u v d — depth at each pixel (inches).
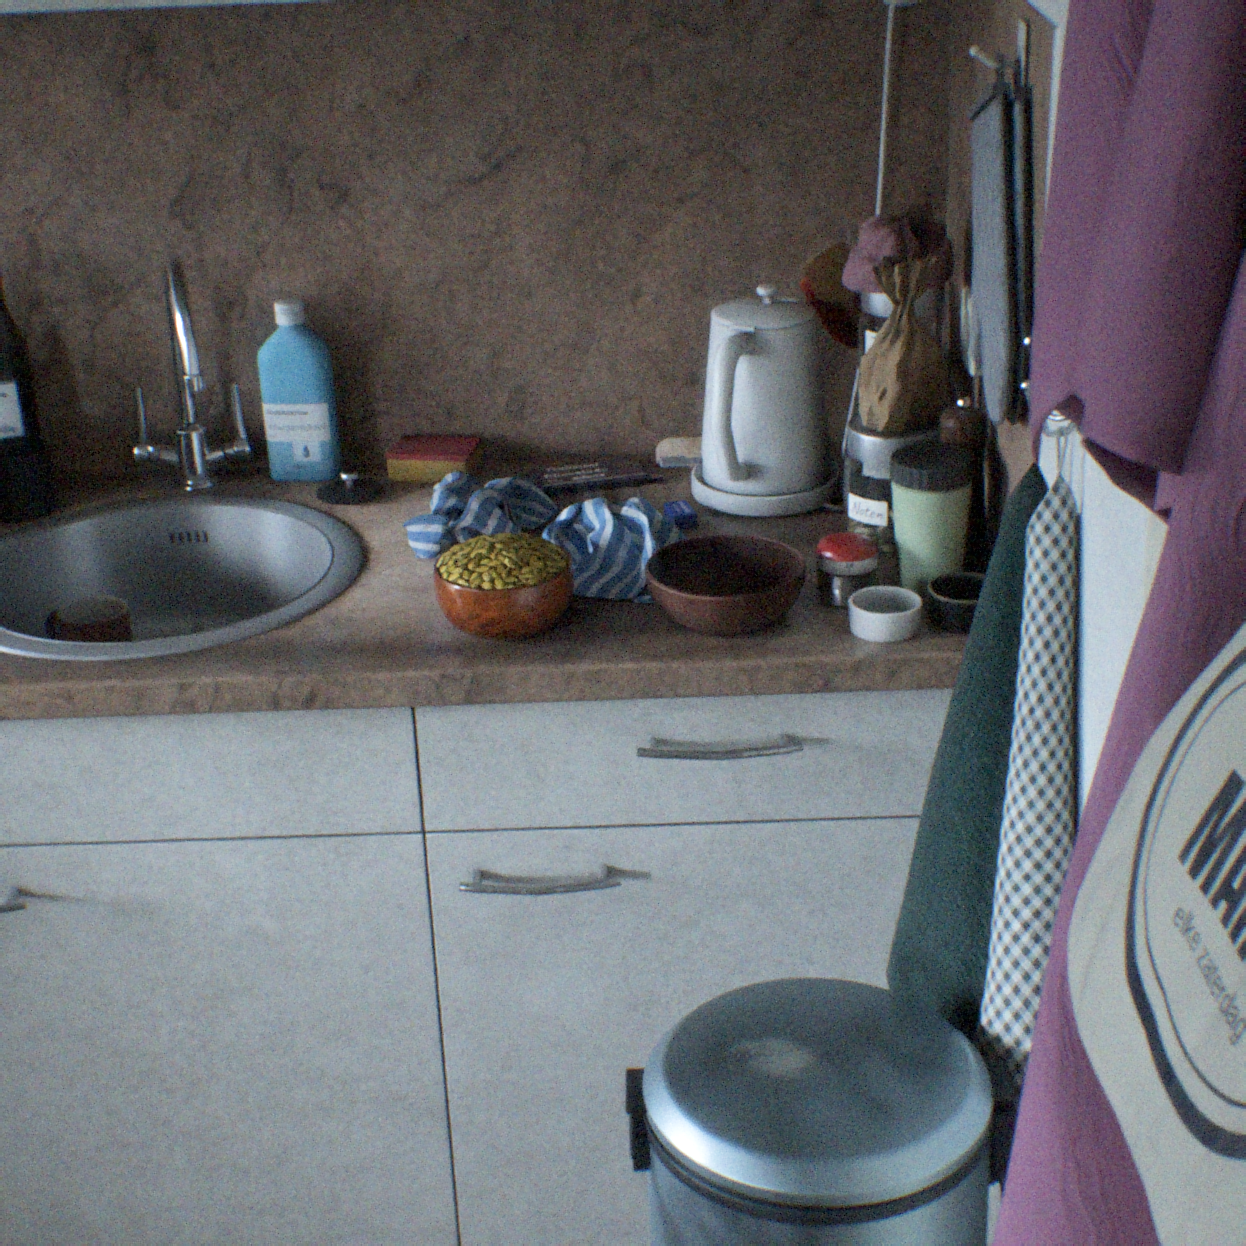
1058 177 44.10
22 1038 89.67
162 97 96.18
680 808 85.22
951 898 77.50
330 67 95.64
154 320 100.35
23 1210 93.30
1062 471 74.16
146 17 94.76
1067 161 43.63
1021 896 73.03
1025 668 72.04
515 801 85.10
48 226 98.55
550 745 84.09
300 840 85.82
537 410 102.13
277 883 86.63
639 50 95.33
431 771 84.56
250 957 88.05
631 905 87.04
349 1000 88.90
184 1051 89.93
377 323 100.40
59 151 97.16
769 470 94.02
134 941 87.74
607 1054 89.98
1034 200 76.64
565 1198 93.02
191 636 85.21
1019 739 72.53
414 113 96.46
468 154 97.20
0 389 98.70
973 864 76.39
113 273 99.44
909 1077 71.28
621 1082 90.56
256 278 99.53
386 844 85.89
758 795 84.98
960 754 75.97
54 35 95.08
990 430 88.42
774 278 99.52
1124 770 38.94
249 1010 89.10
